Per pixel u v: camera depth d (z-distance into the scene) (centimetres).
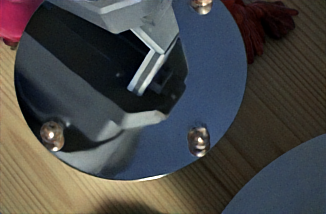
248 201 29.7
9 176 58.9
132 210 57.8
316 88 60.8
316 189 26.2
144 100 39.0
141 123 38.5
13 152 59.6
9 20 55.8
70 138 38.1
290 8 61.3
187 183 58.4
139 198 58.1
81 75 39.5
